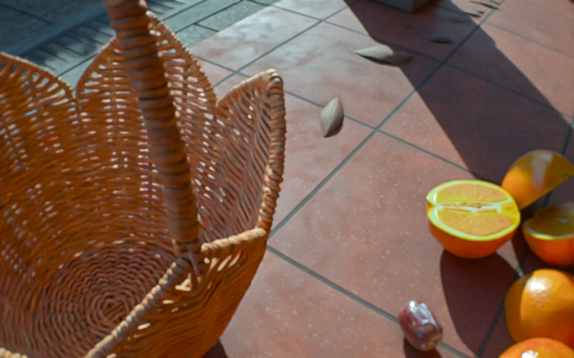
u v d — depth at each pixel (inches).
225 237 13.75
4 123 13.31
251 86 11.80
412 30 29.27
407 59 26.18
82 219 15.56
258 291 15.51
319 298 15.33
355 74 25.08
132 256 15.70
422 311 13.66
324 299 15.30
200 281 7.67
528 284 14.13
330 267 16.22
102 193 15.62
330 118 22.23
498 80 25.28
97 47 27.42
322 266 16.25
